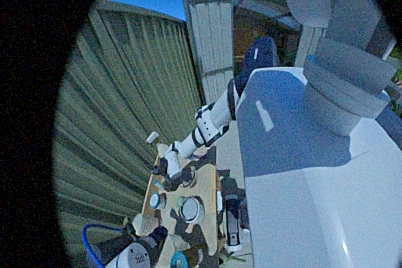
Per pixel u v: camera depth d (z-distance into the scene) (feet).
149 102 1.937
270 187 0.192
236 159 5.573
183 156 1.221
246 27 8.001
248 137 0.305
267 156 0.219
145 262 0.354
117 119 1.049
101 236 0.592
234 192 4.621
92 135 0.615
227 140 6.331
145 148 1.839
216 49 3.991
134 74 1.326
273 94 0.247
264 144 0.236
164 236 0.796
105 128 0.799
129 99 1.292
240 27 7.976
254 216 0.210
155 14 1.436
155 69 2.020
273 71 0.346
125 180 1.211
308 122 0.172
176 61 3.204
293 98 0.223
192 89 5.379
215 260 1.236
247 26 7.923
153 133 1.489
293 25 5.501
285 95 0.234
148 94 1.870
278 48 8.948
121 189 1.064
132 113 1.408
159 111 2.394
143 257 0.360
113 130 0.980
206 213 1.619
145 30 1.295
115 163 1.019
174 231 1.422
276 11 4.372
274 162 0.197
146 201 1.377
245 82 0.607
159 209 1.516
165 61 2.376
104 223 0.661
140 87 1.515
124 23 0.764
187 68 4.409
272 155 0.206
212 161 2.161
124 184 1.164
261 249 0.168
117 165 1.058
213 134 1.103
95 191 0.627
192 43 3.797
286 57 9.252
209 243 1.367
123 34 0.830
